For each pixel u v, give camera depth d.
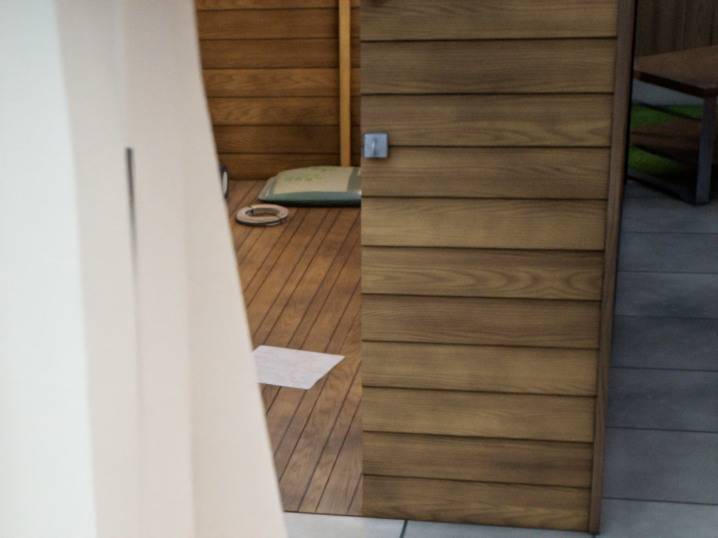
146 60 0.639
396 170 3.889
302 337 5.461
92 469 0.684
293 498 4.403
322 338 5.440
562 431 4.039
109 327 0.667
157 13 0.636
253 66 7.002
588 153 3.756
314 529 4.247
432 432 4.136
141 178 0.655
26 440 0.696
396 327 4.049
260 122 7.093
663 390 4.880
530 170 3.802
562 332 3.937
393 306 4.033
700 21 7.702
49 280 0.656
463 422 4.102
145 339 0.683
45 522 0.708
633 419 4.712
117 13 0.622
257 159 7.164
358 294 5.797
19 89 0.630
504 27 3.688
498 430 4.084
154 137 0.653
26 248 0.656
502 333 3.980
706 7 7.670
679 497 4.263
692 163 6.409
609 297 3.859
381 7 3.746
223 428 0.815
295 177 6.845
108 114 0.635
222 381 0.807
